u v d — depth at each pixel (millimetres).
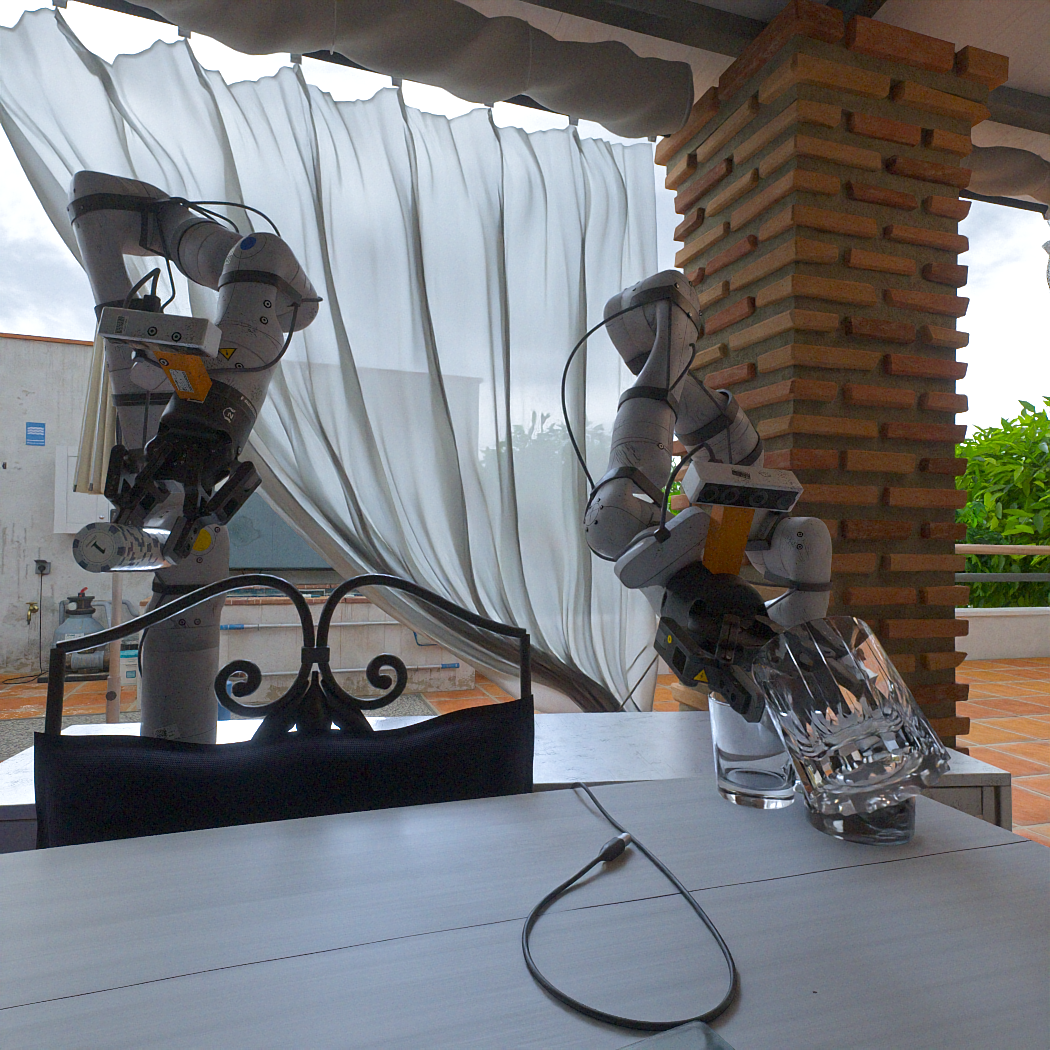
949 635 1493
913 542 1489
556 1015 359
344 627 4550
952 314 1522
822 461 1395
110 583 5468
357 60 1432
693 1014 362
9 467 5277
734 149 1581
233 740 1035
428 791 669
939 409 1500
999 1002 379
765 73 1456
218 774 628
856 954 418
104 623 5451
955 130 1520
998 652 6584
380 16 1377
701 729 1128
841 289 1421
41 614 5326
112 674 3077
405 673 768
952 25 1684
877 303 1468
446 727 715
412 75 1435
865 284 1445
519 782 715
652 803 644
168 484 656
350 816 605
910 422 1491
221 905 461
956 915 465
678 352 852
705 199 1706
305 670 738
